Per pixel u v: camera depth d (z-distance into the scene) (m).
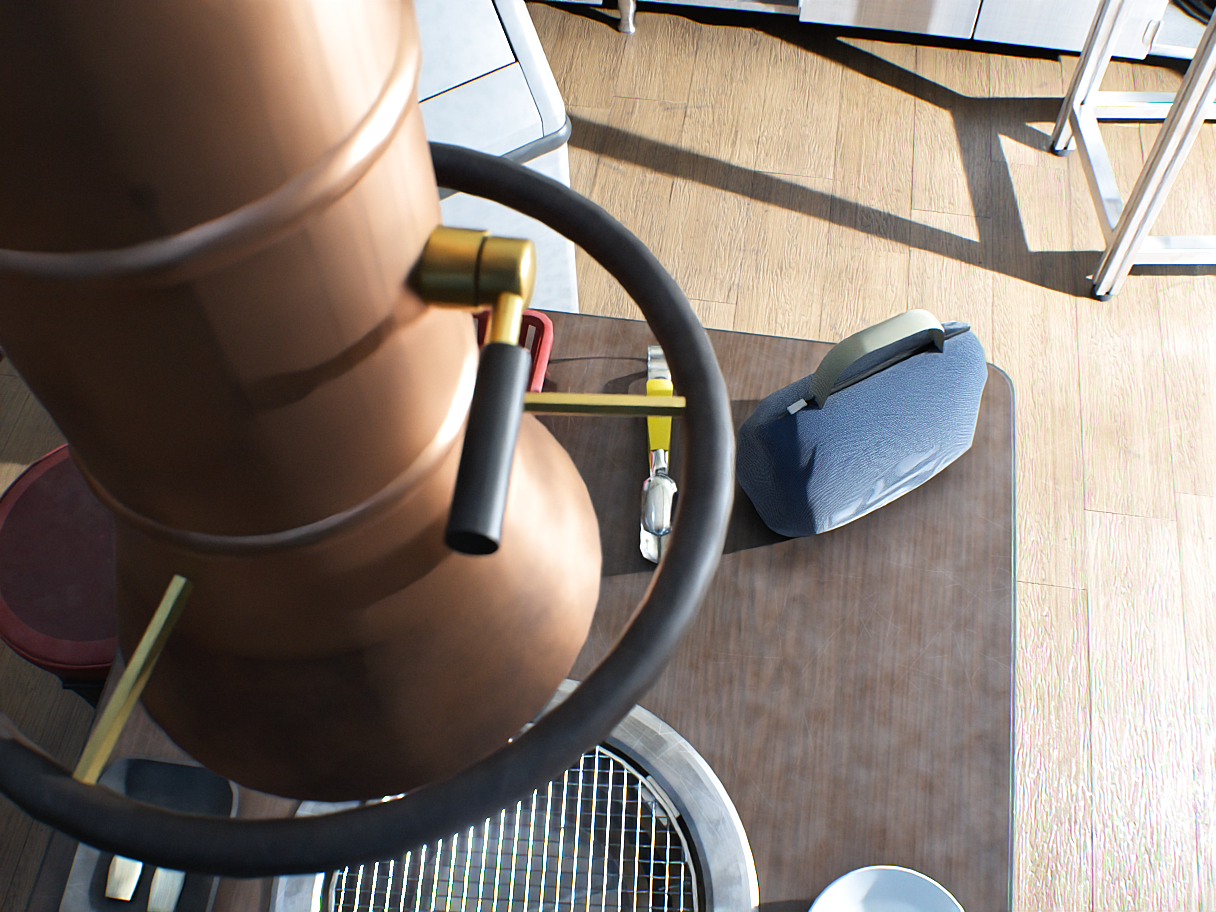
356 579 0.340
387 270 0.267
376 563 0.339
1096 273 2.161
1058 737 1.777
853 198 2.321
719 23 2.584
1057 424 2.054
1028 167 2.357
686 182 2.348
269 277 0.239
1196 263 2.094
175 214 0.215
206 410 0.263
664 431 1.153
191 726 0.399
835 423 1.026
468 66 1.474
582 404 0.373
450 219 1.571
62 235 0.213
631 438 1.202
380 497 0.319
